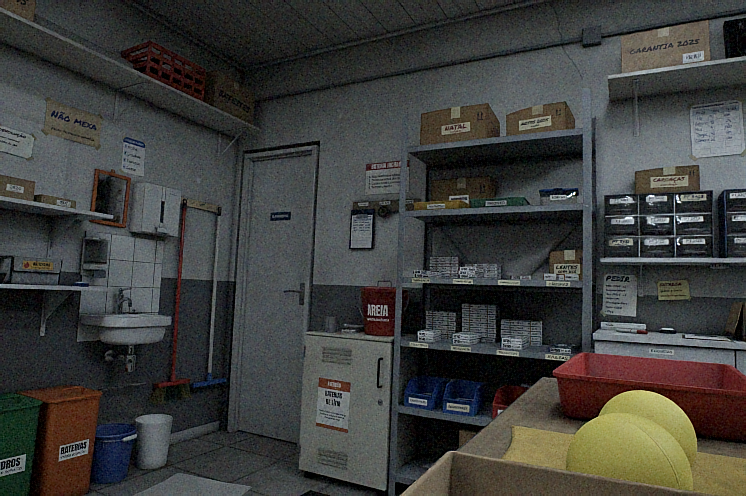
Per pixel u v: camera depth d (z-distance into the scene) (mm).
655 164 2349
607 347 1981
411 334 2830
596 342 2003
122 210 2813
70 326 2547
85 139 2621
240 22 3057
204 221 3376
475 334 2426
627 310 2343
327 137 3284
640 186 2236
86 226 2629
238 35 3217
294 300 3356
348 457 2512
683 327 2230
